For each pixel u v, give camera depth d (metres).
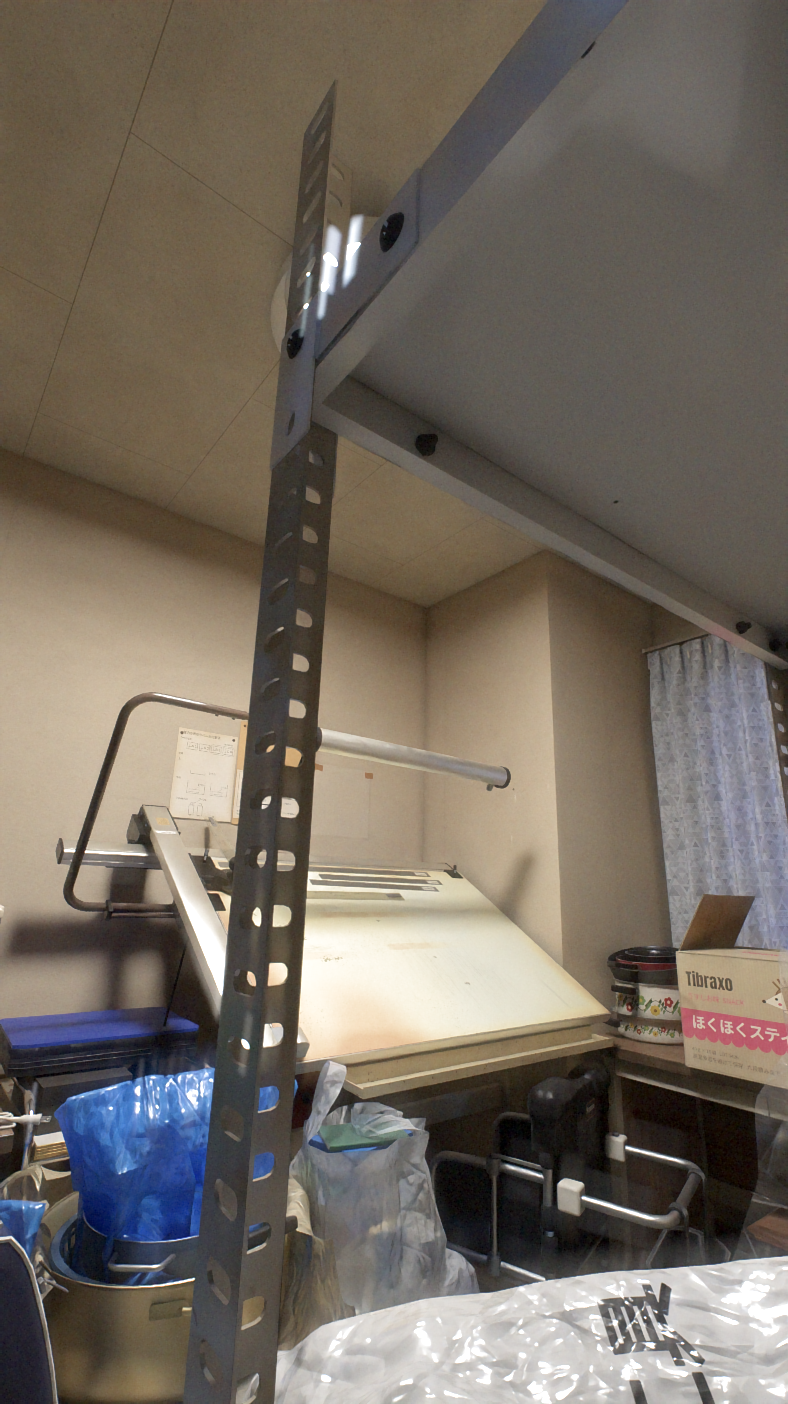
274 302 1.370
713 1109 2.129
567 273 0.263
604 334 0.291
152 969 1.959
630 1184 1.876
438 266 0.224
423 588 2.839
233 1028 0.211
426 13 0.979
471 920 2.116
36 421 1.872
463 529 2.369
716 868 2.319
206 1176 0.206
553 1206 1.404
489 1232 1.467
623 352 0.301
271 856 0.213
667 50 0.193
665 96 0.204
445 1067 1.473
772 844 2.208
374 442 0.313
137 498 2.233
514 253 0.256
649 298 0.273
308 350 0.271
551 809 2.223
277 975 1.478
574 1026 1.779
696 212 0.239
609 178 0.228
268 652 0.246
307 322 0.278
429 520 2.317
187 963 2.026
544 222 0.244
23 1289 0.711
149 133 1.146
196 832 2.129
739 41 0.191
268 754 0.229
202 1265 0.197
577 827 2.260
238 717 1.492
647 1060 1.811
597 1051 1.937
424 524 2.343
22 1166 1.181
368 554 2.564
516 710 2.444
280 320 1.431
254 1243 0.881
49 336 1.579
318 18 0.988
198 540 2.352
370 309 0.241
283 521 0.260
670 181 0.228
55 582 2.009
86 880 1.894
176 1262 0.909
